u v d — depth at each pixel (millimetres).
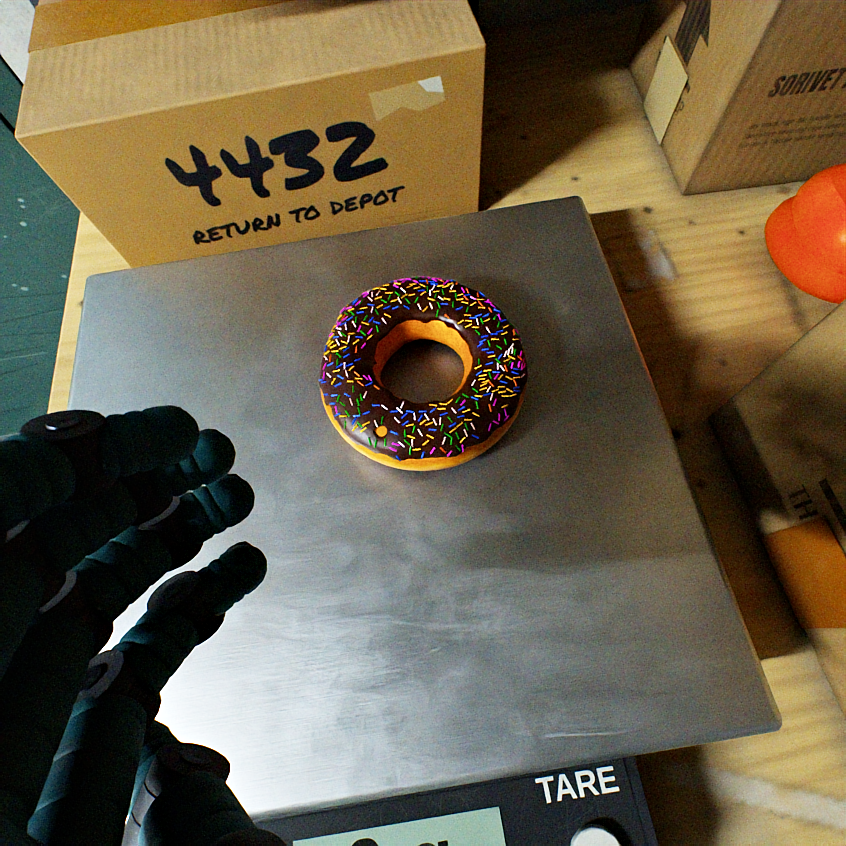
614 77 432
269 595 228
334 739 204
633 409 253
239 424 263
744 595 264
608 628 214
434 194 353
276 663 217
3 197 567
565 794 202
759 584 266
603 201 378
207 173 304
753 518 278
